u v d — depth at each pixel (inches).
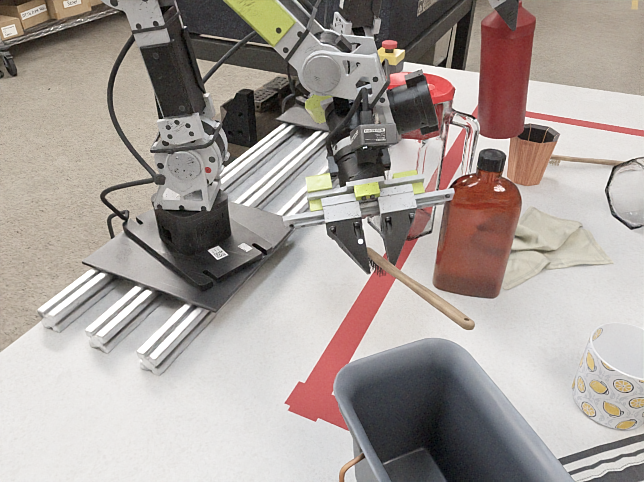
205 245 30.74
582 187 39.94
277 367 26.33
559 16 186.93
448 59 128.12
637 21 180.70
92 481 21.75
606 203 38.19
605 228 35.75
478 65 147.81
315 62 24.13
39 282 75.60
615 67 145.58
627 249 33.93
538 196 38.96
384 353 19.72
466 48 108.53
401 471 21.86
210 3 75.22
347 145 25.86
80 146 108.96
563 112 50.84
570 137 46.61
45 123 117.62
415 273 32.05
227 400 24.80
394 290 30.83
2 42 137.40
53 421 23.98
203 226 30.07
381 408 20.45
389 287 31.03
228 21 75.46
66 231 85.39
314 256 33.36
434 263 32.80
